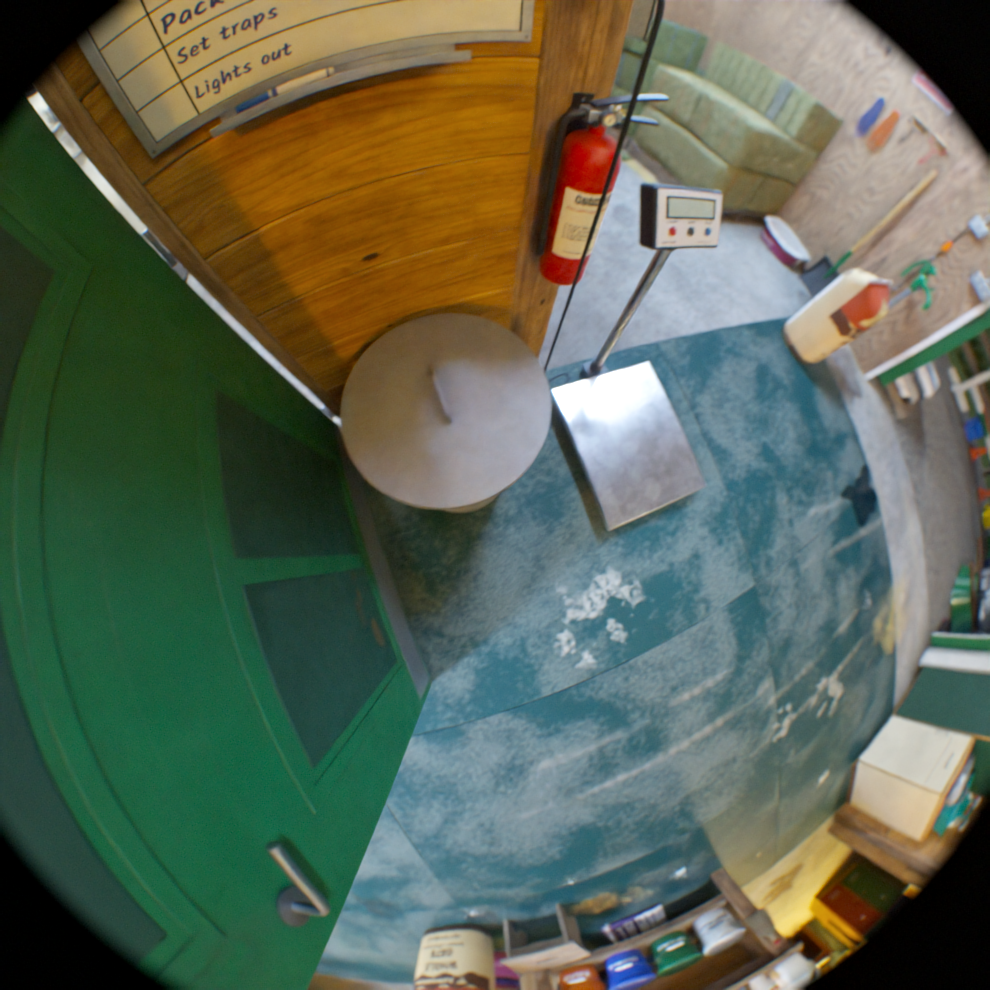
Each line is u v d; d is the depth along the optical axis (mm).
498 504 1232
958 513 1190
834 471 1262
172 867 75
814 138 725
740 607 1144
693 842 886
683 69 973
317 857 229
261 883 136
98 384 208
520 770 1028
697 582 1170
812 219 1241
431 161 392
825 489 1243
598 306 1408
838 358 1424
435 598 1166
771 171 1087
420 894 848
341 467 1021
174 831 107
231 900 91
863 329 924
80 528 165
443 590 1172
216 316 481
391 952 672
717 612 1144
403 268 609
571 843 933
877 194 637
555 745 1050
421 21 154
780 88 579
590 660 1119
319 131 277
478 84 273
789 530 1205
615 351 1360
